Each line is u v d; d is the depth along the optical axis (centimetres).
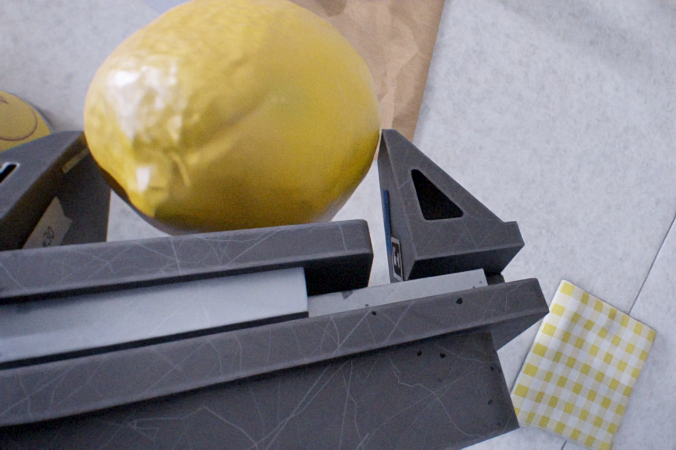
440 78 36.8
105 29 27.6
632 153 45.5
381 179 13.1
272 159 8.5
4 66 25.5
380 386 6.5
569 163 42.4
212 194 8.4
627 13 44.8
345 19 33.5
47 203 7.6
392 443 6.2
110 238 28.0
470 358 7.2
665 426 48.4
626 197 45.3
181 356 5.5
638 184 45.9
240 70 8.3
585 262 43.3
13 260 5.4
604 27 43.7
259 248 6.6
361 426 6.2
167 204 8.2
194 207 8.4
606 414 44.2
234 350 5.8
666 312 48.0
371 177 34.7
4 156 7.9
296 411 6.0
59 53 26.7
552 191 41.6
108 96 7.8
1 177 7.6
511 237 11.5
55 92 26.7
